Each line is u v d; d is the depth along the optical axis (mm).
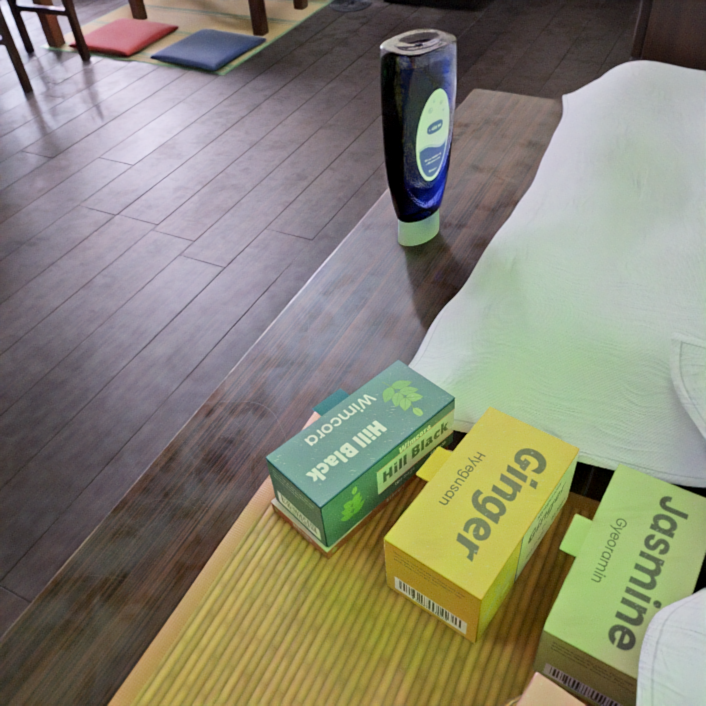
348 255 854
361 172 2400
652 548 470
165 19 3723
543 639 443
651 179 784
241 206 2292
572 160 828
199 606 530
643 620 435
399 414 564
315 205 2265
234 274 2021
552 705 354
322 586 535
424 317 760
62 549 1390
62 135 2776
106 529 590
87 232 2240
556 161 861
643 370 590
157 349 1806
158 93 3016
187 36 3392
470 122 1090
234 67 3169
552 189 825
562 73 2881
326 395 686
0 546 1405
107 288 2013
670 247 698
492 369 615
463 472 521
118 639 519
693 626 401
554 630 434
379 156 2474
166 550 571
